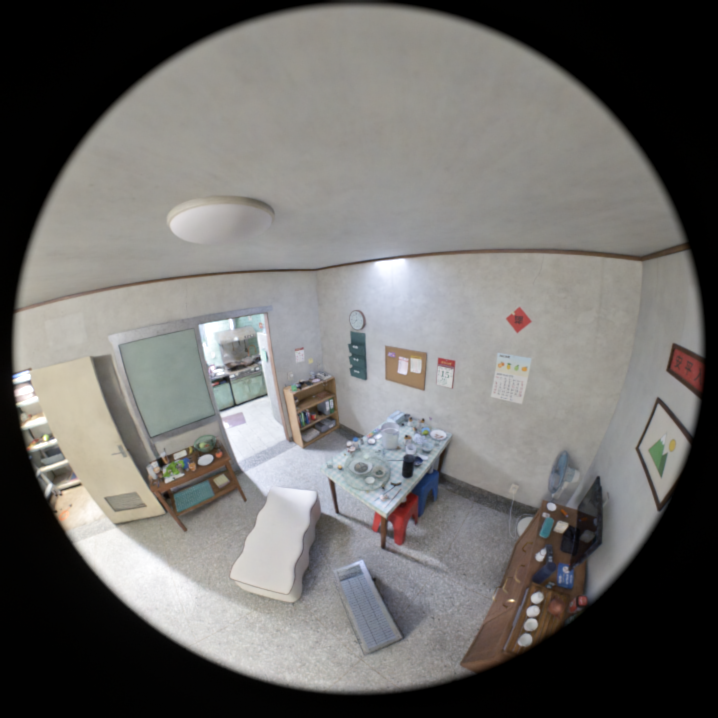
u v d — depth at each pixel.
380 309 2.524
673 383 0.443
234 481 1.984
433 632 0.799
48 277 0.499
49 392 0.873
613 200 0.351
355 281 2.686
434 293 2.030
